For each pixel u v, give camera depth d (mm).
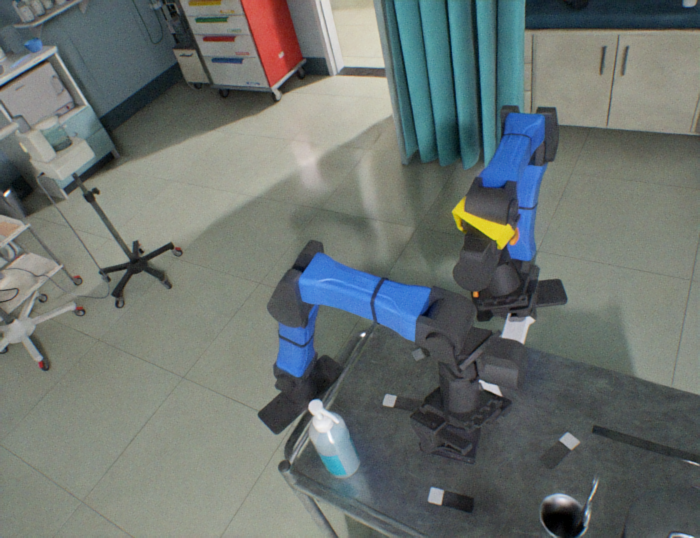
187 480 2027
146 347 2572
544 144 977
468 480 952
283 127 3816
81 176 3870
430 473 975
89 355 2620
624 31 2431
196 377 2373
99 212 2628
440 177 3002
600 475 909
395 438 1038
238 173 3510
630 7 2417
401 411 1076
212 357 2435
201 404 2263
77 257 3238
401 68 2395
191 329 2591
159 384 2391
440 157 2521
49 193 3855
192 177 3604
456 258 2533
